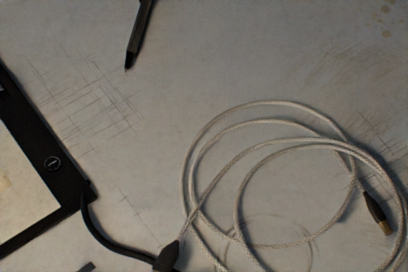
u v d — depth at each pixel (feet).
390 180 2.374
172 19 2.749
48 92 2.622
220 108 2.559
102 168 2.470
